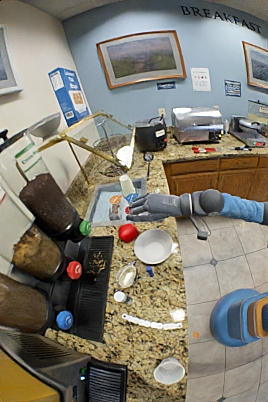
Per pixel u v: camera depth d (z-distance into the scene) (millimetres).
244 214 332
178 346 260
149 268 411
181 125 1014
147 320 352
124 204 865
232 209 318
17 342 150
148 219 352
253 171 1039
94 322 353
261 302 427
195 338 731
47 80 566
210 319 800
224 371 362
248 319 447
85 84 1050
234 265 1103
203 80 948
